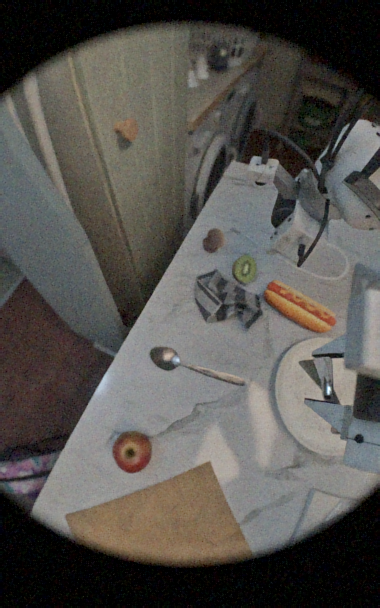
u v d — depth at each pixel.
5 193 0.382
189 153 0.872
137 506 0.329
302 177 0.289
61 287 0.664
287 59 1.692
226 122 1.154
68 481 0.347
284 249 0.326
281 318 0.488
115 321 0.713
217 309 0.468
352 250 0.577
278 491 0.350
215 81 0.879
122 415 0.399
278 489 0.351
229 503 0.342
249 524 0.326
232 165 0.710
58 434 1.079
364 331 0.094
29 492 0.608
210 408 0.409
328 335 0.474
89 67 0.313
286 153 2.145
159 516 0.323
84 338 1.302
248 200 0.641
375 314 0.095
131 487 0.349
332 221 0.619
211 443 0.383
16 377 1.188
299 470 0.364
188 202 1.100
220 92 0.828
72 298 0.703
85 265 0.474
